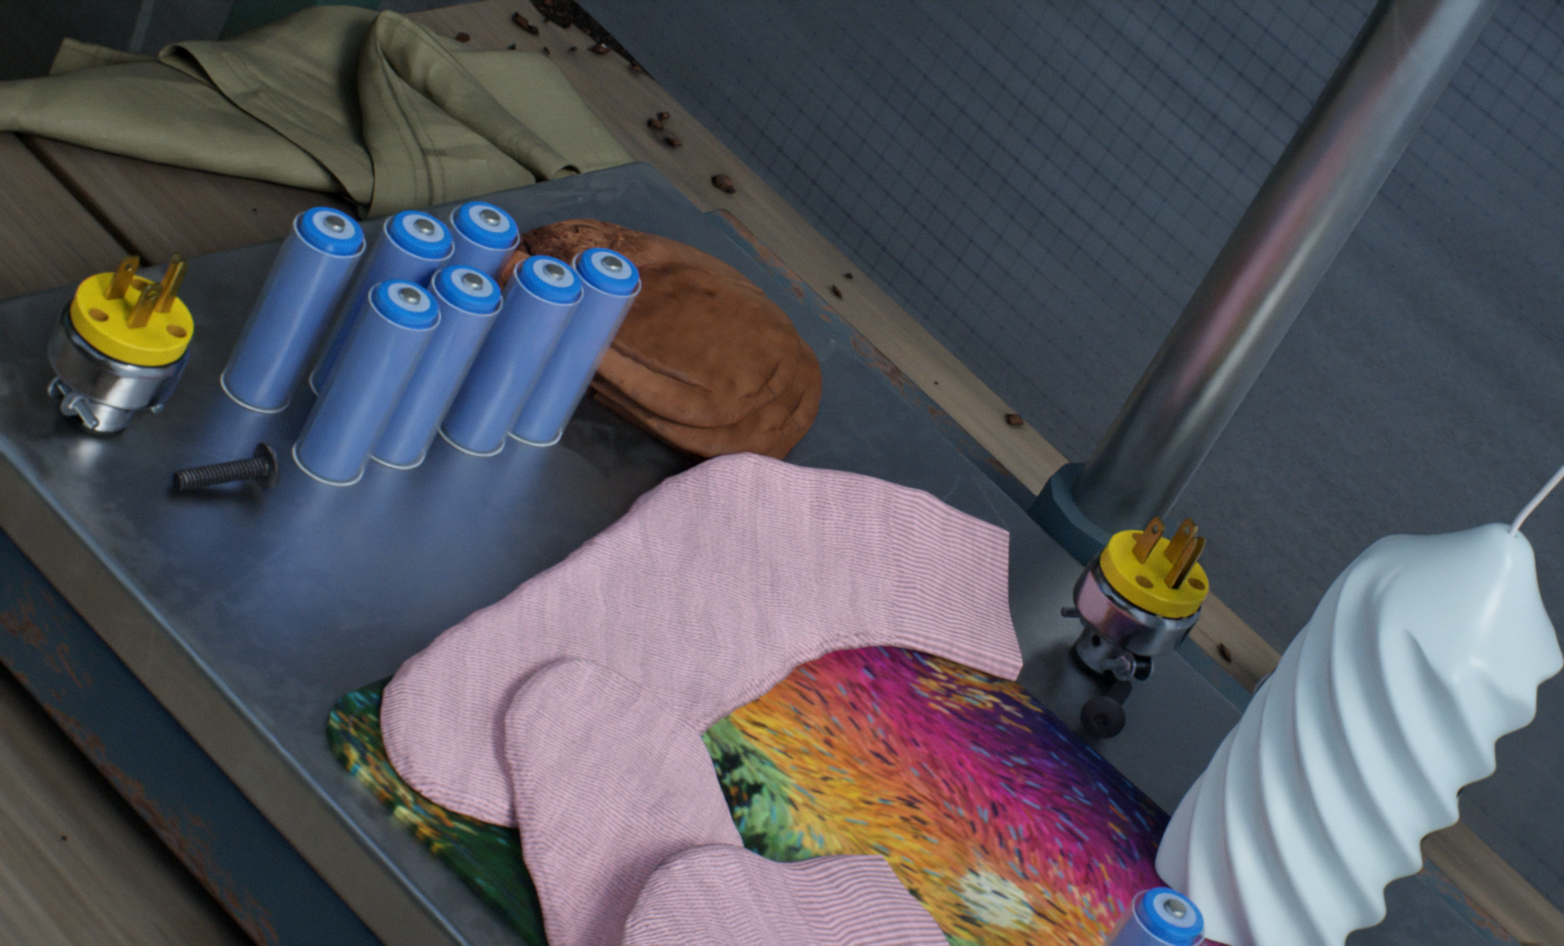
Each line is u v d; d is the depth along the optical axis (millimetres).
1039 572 1347
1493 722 1182
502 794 1131
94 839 1181
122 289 1177
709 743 1200
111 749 1175
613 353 1299
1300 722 1191
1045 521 1383
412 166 1489
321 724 1137
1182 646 1405
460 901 1105
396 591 1197
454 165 1496
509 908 1107
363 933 1126
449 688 1157
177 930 1167
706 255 1371
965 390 1575
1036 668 1304
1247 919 1216
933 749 1244
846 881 1161
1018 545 1355
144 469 1191
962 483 1369
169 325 1181
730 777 1192
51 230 1404
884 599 1280
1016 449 1558
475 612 1194
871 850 1193
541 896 1109
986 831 1223
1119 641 1296
